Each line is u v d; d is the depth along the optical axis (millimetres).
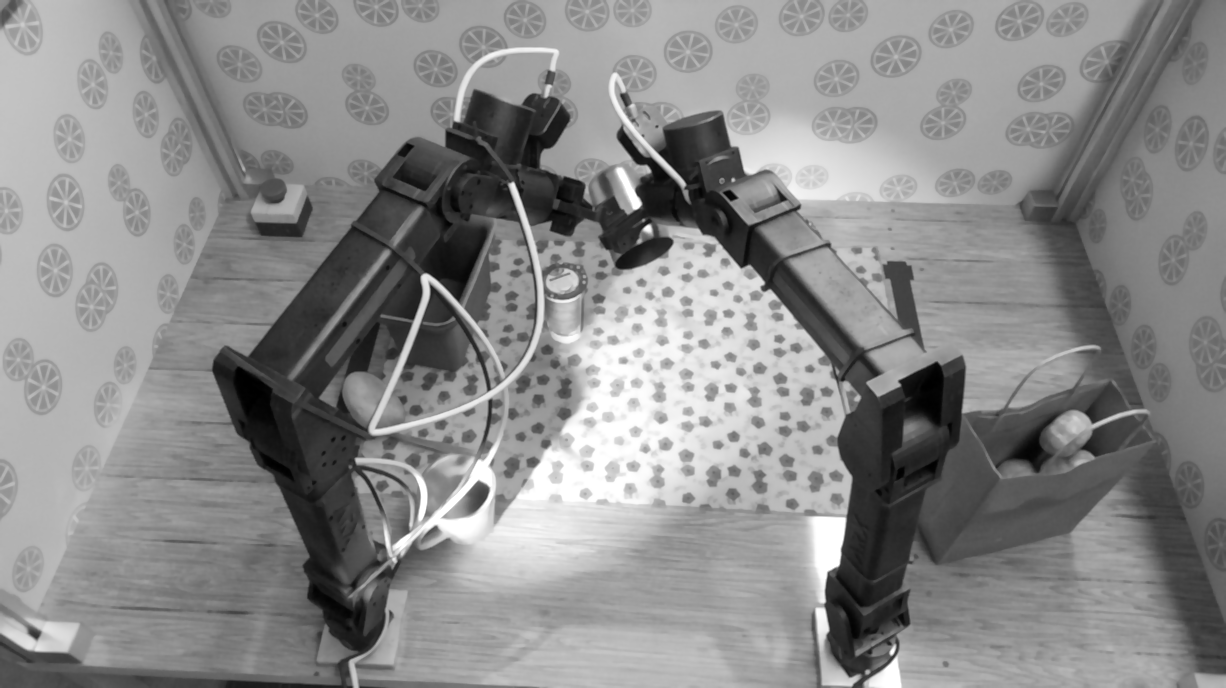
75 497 1115
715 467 1164
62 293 1077
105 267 1161
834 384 1244
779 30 1224
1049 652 1017
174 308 1333
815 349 1282
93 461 1149
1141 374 1229
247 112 1383
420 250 771
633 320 1316
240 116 1390
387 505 1134
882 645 952
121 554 1096
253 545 1102
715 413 1216
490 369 1263
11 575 1006
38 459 1045
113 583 1073
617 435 1195
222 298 1347
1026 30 1207
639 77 1297
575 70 1292
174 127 1316
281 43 1279
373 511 1129
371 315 746
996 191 1440
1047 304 1332
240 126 1406
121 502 1139
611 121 1363
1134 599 1054
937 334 1298
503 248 1407
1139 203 1249
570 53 1270
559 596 1060
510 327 1309
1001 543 1074
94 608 1054
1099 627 1034
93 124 1126
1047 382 1245
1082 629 1033
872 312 731
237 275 1376
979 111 1316
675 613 1047
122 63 1182
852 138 1367
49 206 1049
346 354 736
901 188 1444
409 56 1287
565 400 1230
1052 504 1002
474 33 1251
